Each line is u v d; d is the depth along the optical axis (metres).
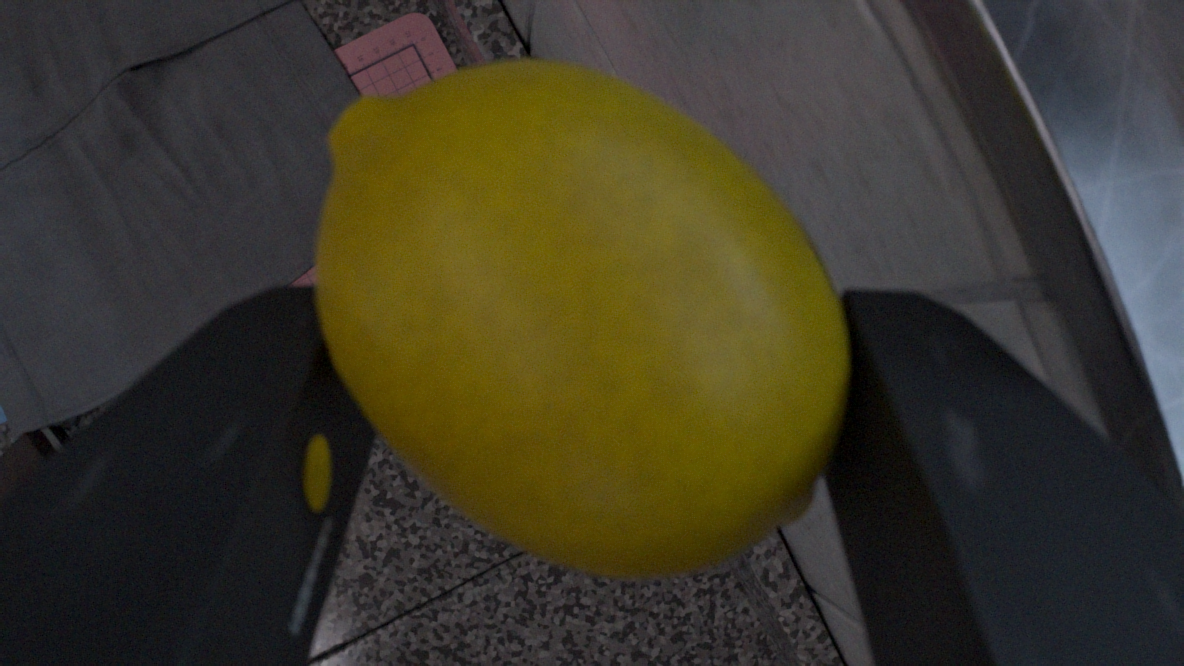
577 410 0.072
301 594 0.081
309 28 0.426
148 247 0.413
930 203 0.140
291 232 0.423
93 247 0.409
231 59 0.419
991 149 0.099
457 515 0.439
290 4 0.425
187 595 0.061
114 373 0.411
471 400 0.073
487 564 0.441
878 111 0.141
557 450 0.074
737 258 0.075
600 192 0.072
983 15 0.088
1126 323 0.090
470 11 0.371
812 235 0.195
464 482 0.080
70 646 0.056
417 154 0.074
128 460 0.074
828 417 0.083
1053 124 0.088
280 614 0.076
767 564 0.388
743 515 0.081
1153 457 0.093
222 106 0.418
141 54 0.408
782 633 0.402
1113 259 0.089
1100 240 0.089
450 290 0.071
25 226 0.405
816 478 0.088
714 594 0.457
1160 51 0.091
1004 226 0.122
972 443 0.076
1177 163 0.091
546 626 0.445
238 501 0.069
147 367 0.413
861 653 0.357
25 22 0.405
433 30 0.434
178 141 0.414
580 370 0.071
